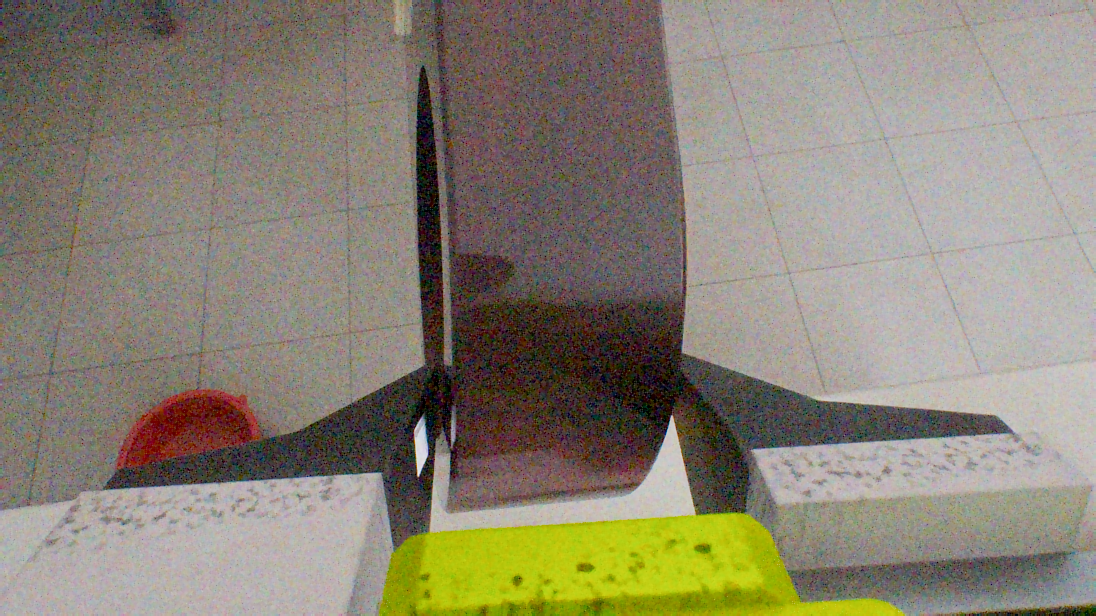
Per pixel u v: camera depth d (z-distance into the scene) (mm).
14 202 1776
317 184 1766
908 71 1847
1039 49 1862
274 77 1916
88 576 85
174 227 1728
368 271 1659
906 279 1601
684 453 146
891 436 107
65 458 1499
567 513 562
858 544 94
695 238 1664
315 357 1574
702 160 1755
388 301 1625
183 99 1895
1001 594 91
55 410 1544
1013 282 1589
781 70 1863
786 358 1534
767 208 1691
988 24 1903
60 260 1701
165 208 1752
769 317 1575
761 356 1538
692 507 560
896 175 1717
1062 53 1853
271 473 105
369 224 1712
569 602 63
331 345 1585
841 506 92
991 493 92
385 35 1964
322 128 1838
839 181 1715
